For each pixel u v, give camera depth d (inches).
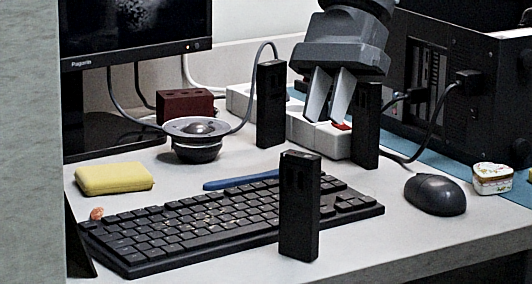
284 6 85.36
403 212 63.74
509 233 61.79
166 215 60.23
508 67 67.47
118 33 72.95
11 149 43.14
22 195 43.81
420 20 71.96
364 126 69.26
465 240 60.44
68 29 70.95
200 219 60.11
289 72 85.88
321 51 58.32
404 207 64.40
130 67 79.19
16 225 43.99
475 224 62.38
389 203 64.90
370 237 60.57
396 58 74.32
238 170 69.27
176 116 75.30
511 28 86.42
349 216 62.10
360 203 62.83
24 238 44.29
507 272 66.83
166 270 56.42
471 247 60.62
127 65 79.04
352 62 57.24
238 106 78.34
